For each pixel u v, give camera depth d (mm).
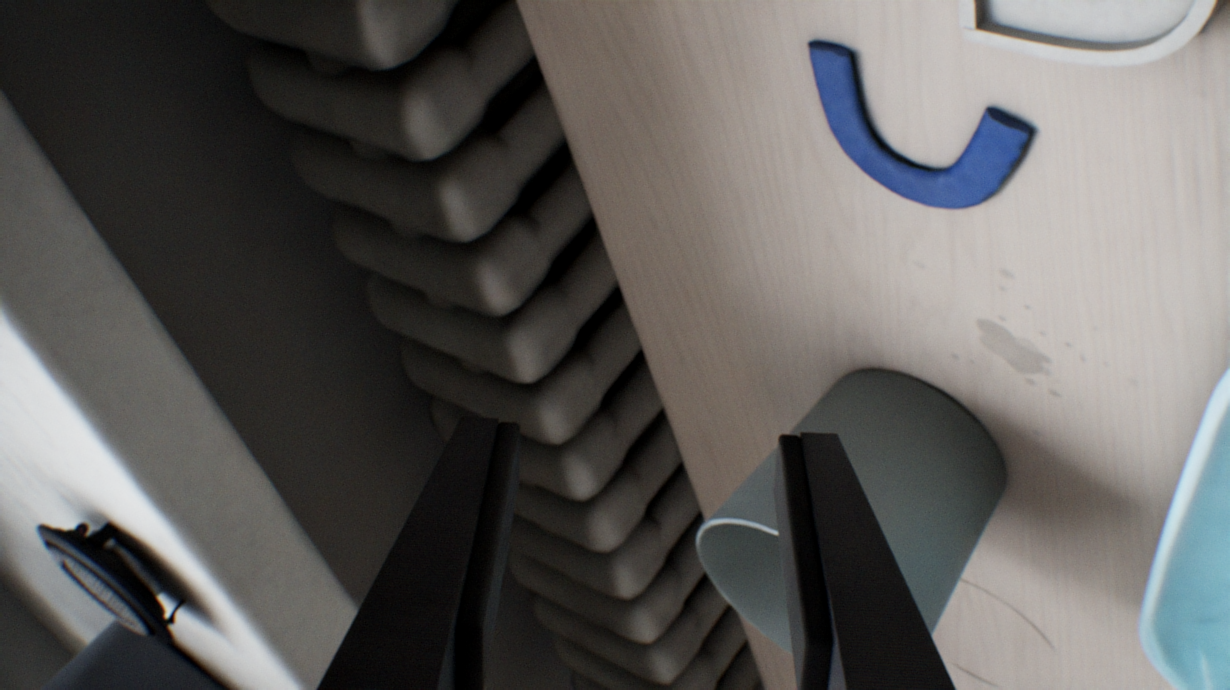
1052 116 378
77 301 399
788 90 431
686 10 432
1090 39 337
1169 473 453
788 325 519
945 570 474
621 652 885
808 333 515
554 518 790
